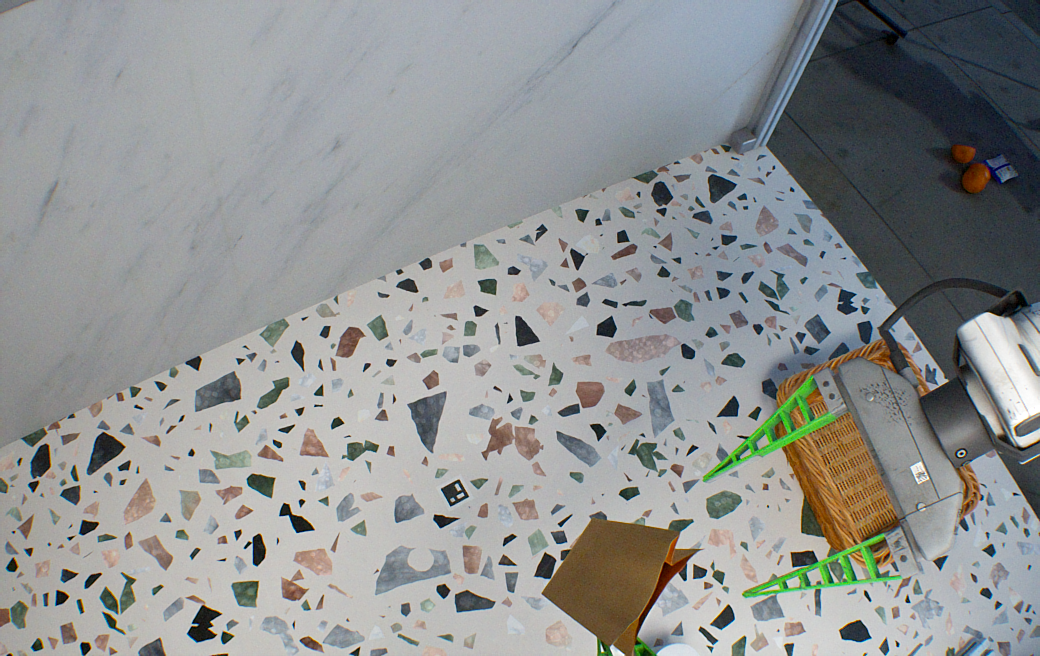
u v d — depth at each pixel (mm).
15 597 819
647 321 1112
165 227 762
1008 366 293
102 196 666
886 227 2154
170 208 741
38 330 772
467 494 961
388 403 1017
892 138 2370
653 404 1045
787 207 1251
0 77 482
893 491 387
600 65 923
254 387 1012
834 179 2233
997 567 942
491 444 999
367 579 894
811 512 977
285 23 617
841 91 2468
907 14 2816
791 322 1131
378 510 940
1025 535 969
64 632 808
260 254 905
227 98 657
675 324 1113
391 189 937
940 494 358
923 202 2228
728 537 953
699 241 1195
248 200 804
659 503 972
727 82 1119
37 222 638
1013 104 2589
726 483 992
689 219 1217
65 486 908
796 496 988
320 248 967
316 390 1018
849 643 884
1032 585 928
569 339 1087
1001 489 1007
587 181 1186
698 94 1110
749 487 991
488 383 1043
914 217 2189
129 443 951
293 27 626
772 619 899
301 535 914
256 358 1034
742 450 475
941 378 1100
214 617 847
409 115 827
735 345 1103
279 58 650
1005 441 340
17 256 657
